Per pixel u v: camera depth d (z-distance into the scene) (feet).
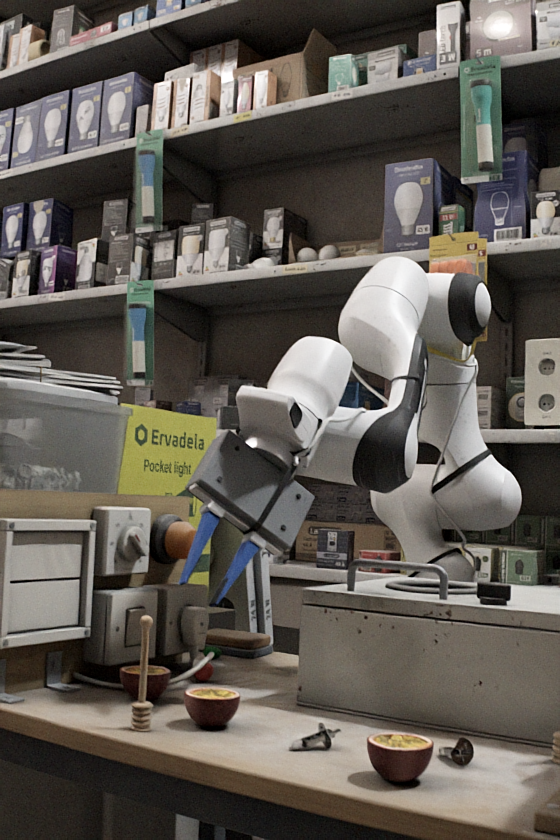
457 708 2.937
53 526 3.274
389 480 3.584
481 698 2.897
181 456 5.203
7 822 3.571
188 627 3.745
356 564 3.293
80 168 9.717
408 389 3.787
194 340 9.500
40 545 3.256
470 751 2.520
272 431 3.350
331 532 7.269
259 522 3.219
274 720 3.022
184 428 5.231
